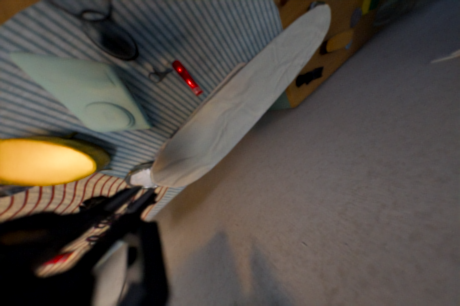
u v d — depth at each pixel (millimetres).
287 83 175
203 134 149
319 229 169
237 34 185
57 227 53
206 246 270
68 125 146
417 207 131
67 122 144
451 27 268
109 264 526
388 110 226
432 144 158
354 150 214
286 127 404
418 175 147
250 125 182
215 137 161
